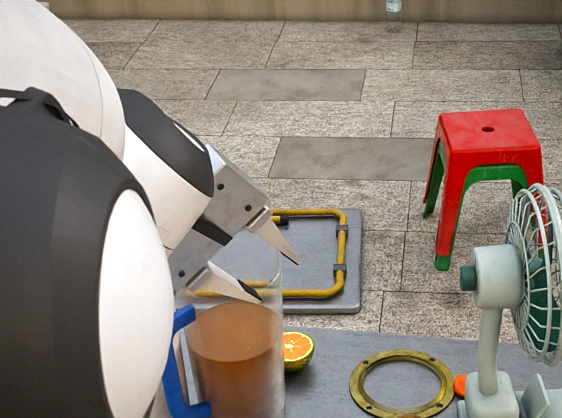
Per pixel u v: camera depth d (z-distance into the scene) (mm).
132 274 255
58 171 250
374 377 1188
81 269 238
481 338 1020
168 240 653
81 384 237
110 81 438
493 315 998
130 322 252
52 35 373
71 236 239
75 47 397
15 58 337
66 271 235
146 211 280
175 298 2610
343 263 2670
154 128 639
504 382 1069
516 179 2577
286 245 931
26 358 229
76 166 255
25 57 343
